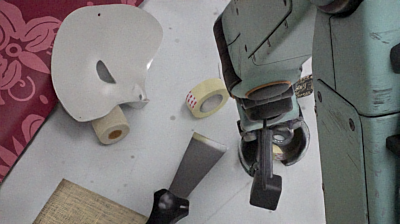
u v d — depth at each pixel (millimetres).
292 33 262
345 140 203
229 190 725
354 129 192
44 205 719
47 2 765
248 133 617
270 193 500
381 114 179
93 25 751
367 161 191
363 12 169
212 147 752
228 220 705
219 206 714
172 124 774
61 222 707
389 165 186
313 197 718
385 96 177
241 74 367
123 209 714
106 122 731
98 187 731
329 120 214
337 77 199
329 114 213
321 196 718
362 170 195
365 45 172
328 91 208
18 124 701
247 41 331
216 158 743
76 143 763
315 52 215
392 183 189
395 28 169
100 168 744
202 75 813
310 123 770
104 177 737
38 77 723
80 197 723
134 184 732
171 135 766
